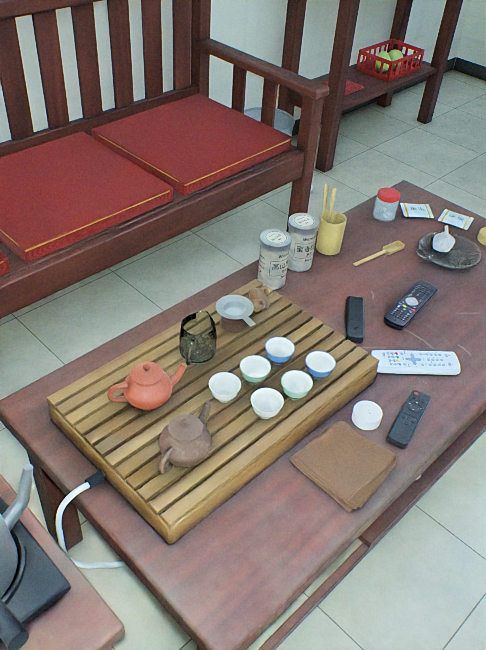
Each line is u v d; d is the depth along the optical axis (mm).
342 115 3566
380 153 3247
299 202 2476
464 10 3926
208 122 2372
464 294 1602
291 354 1266
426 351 1407
